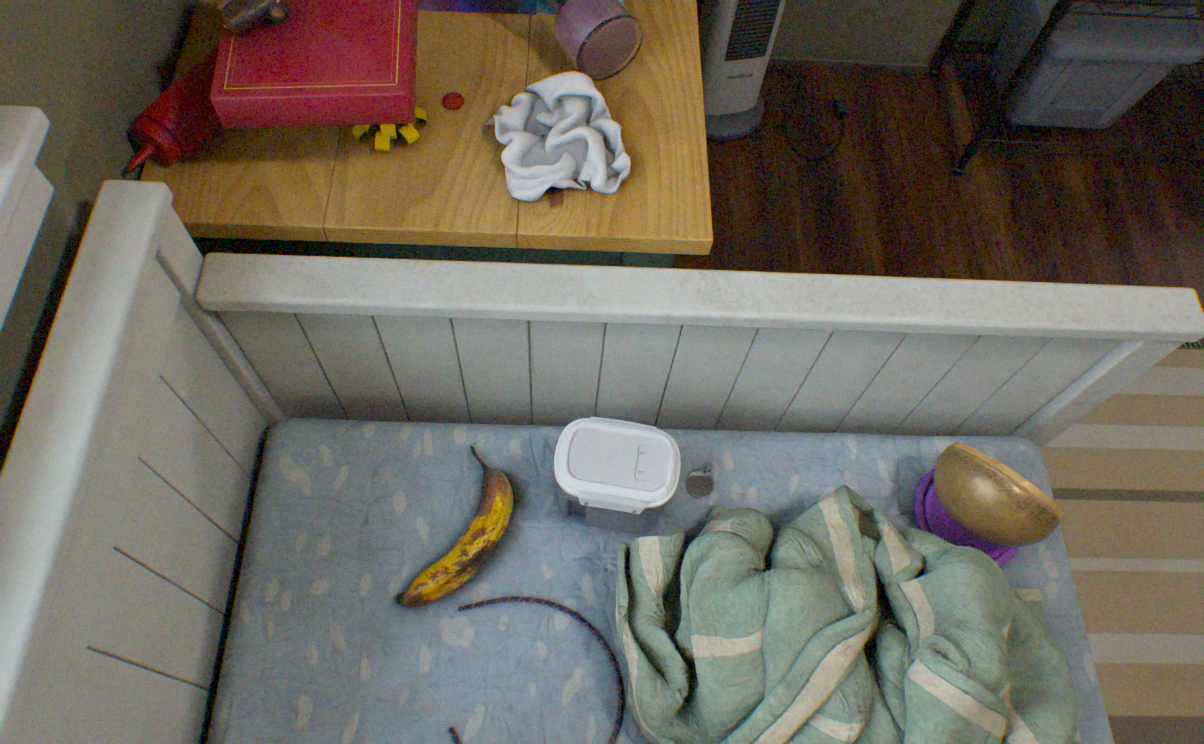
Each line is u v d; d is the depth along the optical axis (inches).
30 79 26.30
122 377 26.19
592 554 36.03
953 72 80.24
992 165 75.14
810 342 34.37
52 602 21.95
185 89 31.87
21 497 22.54
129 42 32.17
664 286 31.59
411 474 37.19
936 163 74.85
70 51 28.37
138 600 28.06
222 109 28.25
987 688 28.14
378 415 40.88
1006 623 30.79
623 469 33.07
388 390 38.44
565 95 33.81
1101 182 74.98
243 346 34.83
